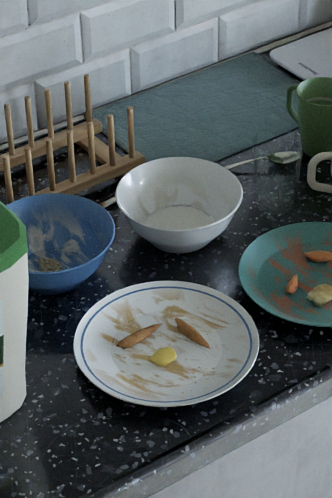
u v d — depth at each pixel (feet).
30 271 4.543
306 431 4.598
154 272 4.847
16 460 4.091
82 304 4.704
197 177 5.118
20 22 5.285
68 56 5.523
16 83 5.438
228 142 5.542
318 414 4.589
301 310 4.634
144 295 4.672
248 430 4.252
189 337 4.492
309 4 6.250
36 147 5.409
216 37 6.003
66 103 5.411
